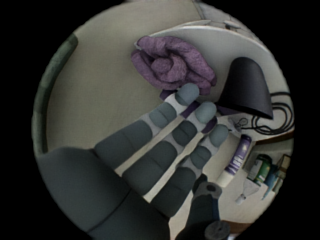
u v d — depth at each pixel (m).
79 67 0.065
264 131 0.088
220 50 0.054
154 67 0.117
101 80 0.128
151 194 0.365
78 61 0.054
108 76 0.136
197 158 0.083
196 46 0.072
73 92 0.084
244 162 0.215
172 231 0.213
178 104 0.088
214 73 0.095
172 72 0.113
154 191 0.363
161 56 0.104
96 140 0.186
